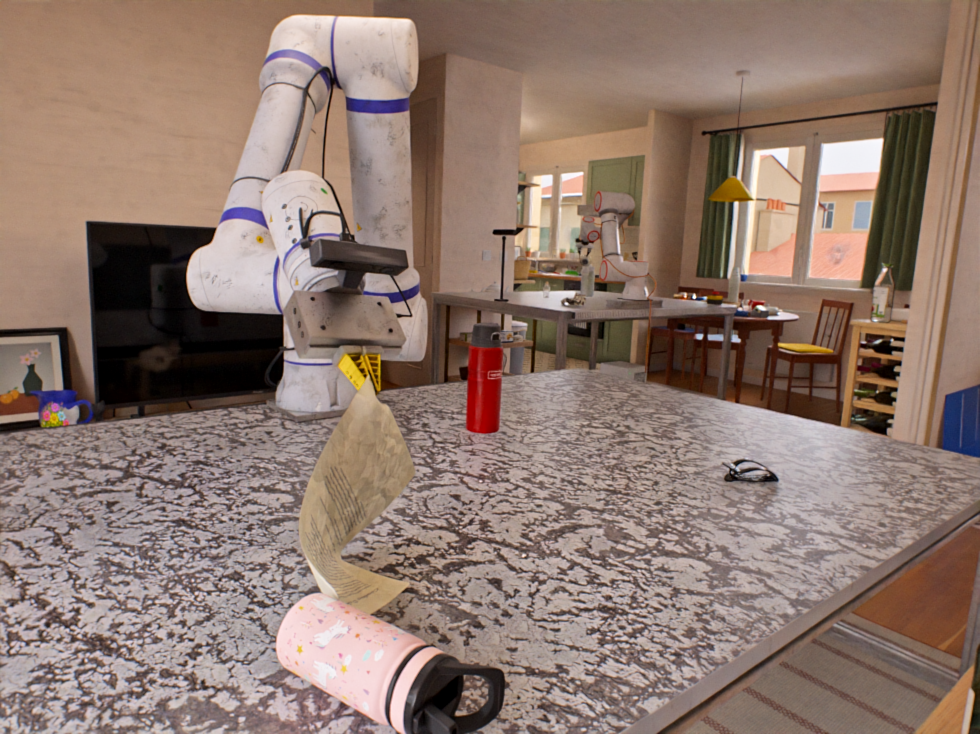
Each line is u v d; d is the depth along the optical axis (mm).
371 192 1379
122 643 660
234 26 2221
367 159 1348
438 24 4016
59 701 574
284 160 1113
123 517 957
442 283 4849
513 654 669
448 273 4870
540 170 8154
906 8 3456
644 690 622
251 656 648
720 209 6108
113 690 591
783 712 1654
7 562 812
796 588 829
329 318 800
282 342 2276
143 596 748
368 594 772
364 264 800
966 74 2428
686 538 965
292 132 1148
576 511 1050
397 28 1250
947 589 2334
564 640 697
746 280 6114
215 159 2245
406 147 1374
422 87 4841
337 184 2537
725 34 3979
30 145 1919
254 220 1029
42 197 1955
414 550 891
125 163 2078
